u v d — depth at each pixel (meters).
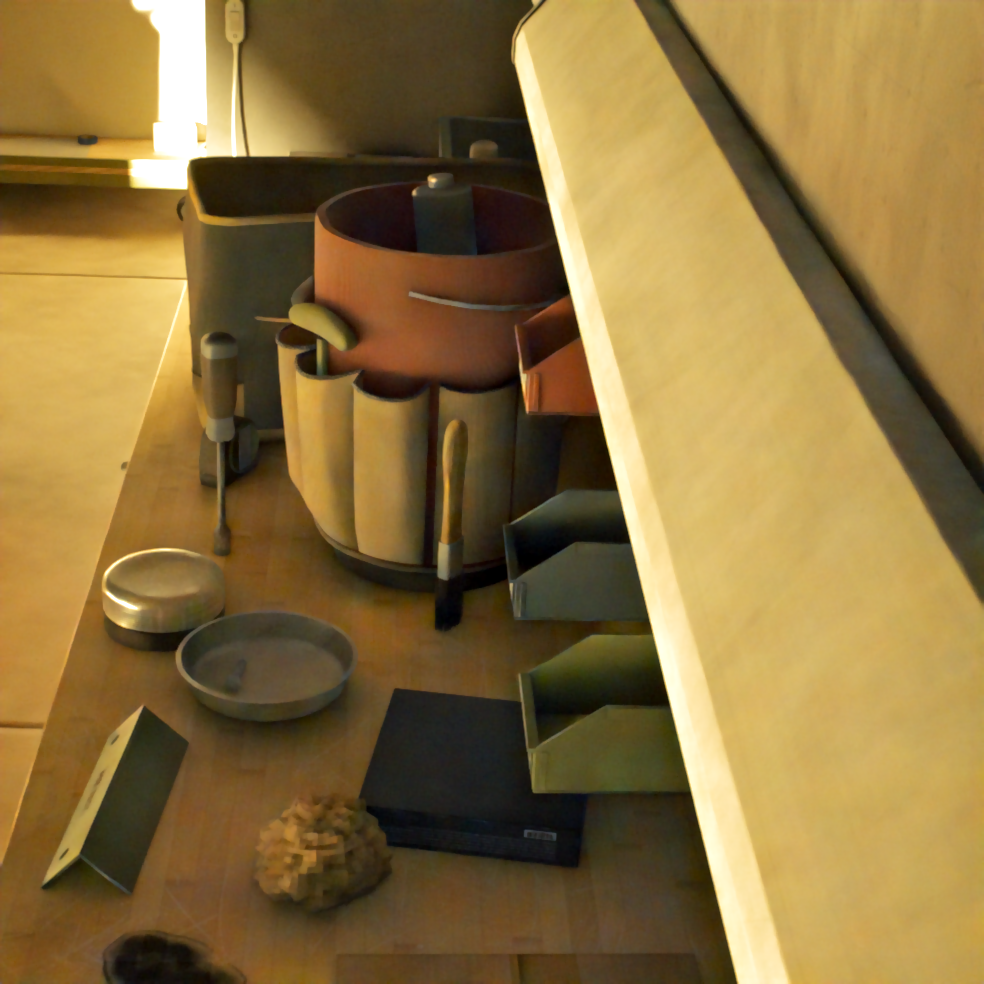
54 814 1.419
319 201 2.155
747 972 0.171
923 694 0.173
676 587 0.226
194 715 1.554
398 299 1.621
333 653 1.613
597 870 1.389
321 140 2.639
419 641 1.683
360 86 2.607
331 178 2.146
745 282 0.272
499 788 1.418
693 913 1.349
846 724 0.179
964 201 0.207
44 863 1.364
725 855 0.183
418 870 1.379
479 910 1.340
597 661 1.413
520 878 1.376
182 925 1.309
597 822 1.444
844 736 0.178
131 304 5.149
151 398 2.157
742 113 0.338
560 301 1.554
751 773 0.187
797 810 0.176
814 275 0.260
